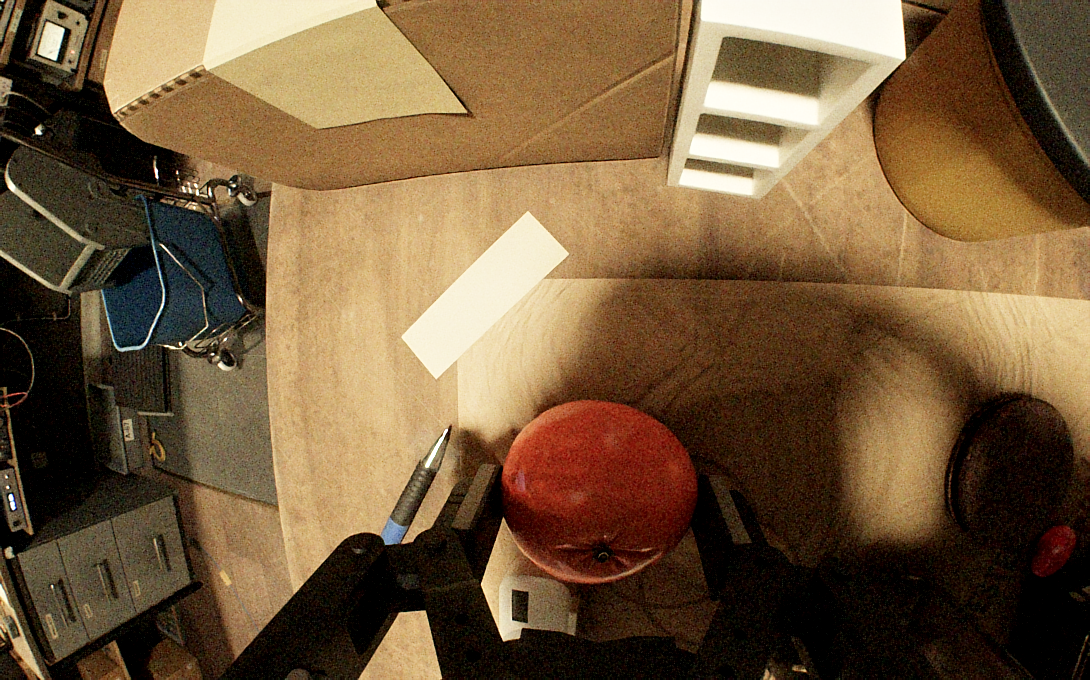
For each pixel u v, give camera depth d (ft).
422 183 0.573
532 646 0.242
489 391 0.574
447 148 0.466
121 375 4.230
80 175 2.190
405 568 0.322
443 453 0.597
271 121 0.349
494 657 0.215
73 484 4.072
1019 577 0.429
